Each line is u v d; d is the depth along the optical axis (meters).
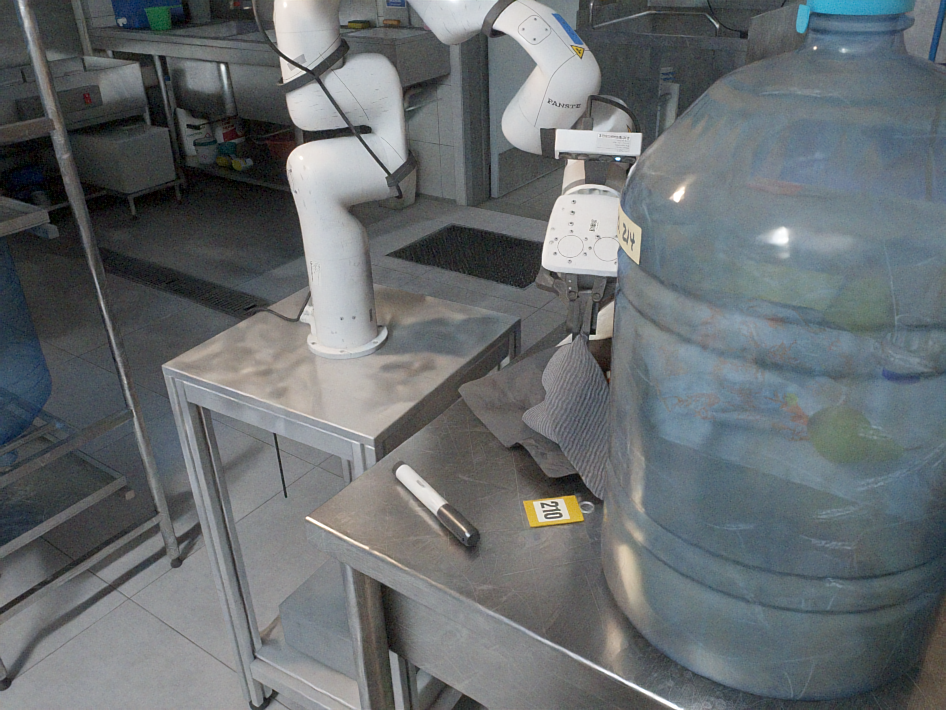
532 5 0.900
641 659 0.630
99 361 2.887
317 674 1.485
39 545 2.043
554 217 0.913
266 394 1.154
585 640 0.648
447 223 4.030
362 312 1.231
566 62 0.883
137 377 2.776
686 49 3.244
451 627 0.807
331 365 1.221
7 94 3.724
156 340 3.016
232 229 4.057
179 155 4.520
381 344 1.263
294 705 1.604
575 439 0.838
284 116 3.923
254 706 1.588
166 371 1.239
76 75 3.956
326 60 1.065
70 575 1.717
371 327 1.257
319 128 1.116
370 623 0.837
